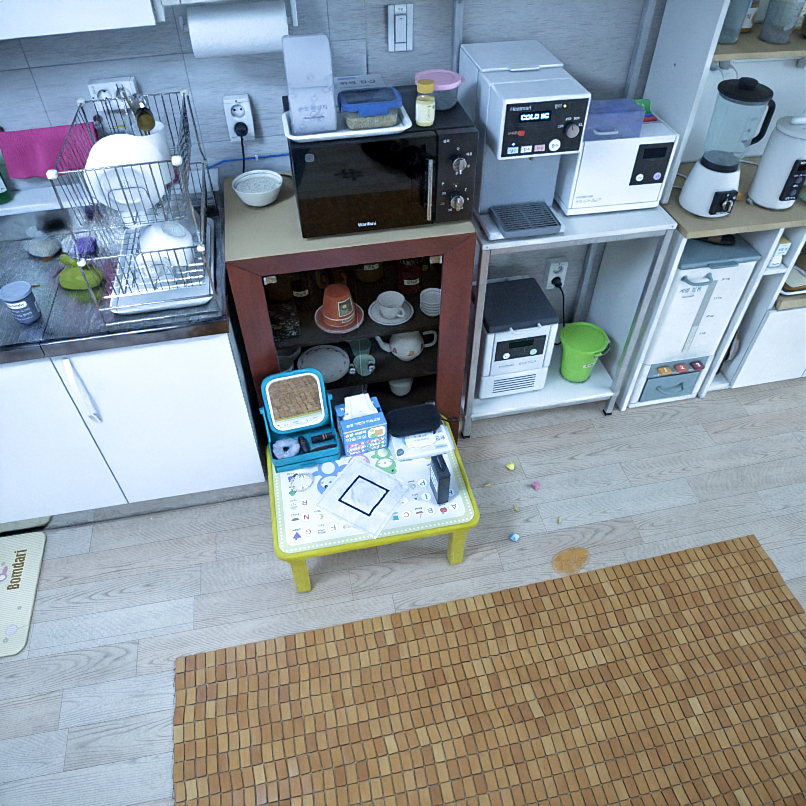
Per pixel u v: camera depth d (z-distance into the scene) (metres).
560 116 1.563
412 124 1.531
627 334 2.361
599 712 1.720
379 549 2.084
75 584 1.997
